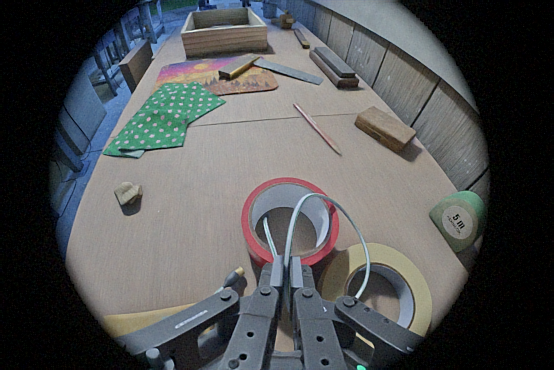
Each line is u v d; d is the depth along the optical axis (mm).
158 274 217
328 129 386
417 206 282
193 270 223
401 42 390
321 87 492
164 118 373
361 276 222
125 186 269
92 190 284
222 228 256
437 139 371
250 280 218
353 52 613
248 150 345
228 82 486
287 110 422
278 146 353
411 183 309
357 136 377
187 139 359
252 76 509
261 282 107
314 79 512
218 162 326
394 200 288
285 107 429
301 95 463
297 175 313
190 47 582
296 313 78
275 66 541
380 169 326
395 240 250
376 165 331
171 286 210
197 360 69
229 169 317
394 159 342
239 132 374
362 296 209
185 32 543
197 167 318
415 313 174
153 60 624
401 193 297
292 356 58
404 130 353
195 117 396
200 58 600
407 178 316
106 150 336
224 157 333
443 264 227
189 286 212
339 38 679
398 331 62
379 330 64
